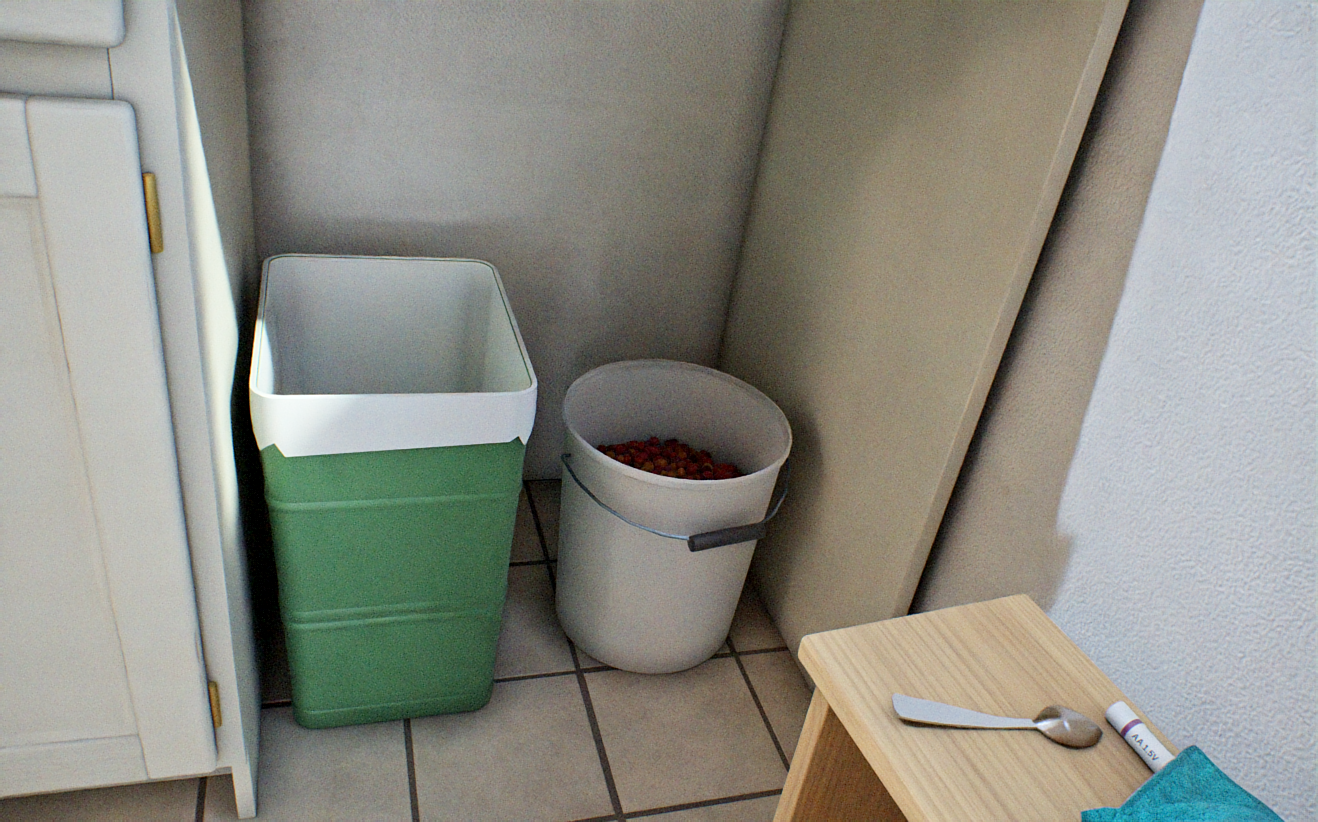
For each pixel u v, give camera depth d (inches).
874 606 41.42
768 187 50.37
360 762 40.20
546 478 58.96
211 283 28.99
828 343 44.63
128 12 21.52
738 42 48.07
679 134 49.72
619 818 39.84
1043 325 33.39
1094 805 21.65
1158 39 28.27
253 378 32.78
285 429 32.60
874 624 25.74
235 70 37.71
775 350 50.04
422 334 44.86
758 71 49.14
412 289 43.64
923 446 37.62
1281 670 25.02
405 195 47.46
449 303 44.47
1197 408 27.43
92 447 25.91
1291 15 24.22
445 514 36.68
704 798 41.22
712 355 57.57
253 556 40.32
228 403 32.69
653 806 40.51
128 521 27.38
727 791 41.69
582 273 52.33
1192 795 21.84
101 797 36.95
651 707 45.01
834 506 44.51
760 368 51.87
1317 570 24.01
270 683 42.93
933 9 36.25
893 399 39.55
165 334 25.65
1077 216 31.72
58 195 22.39
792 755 43.88
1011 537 35.28
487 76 45.58
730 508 41.74
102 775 32.08
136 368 25.11
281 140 44.53
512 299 51.99
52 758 31.12
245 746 34.55
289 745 40.36
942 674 24.53
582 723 43.63
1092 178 31.03
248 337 40.91
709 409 49.50
